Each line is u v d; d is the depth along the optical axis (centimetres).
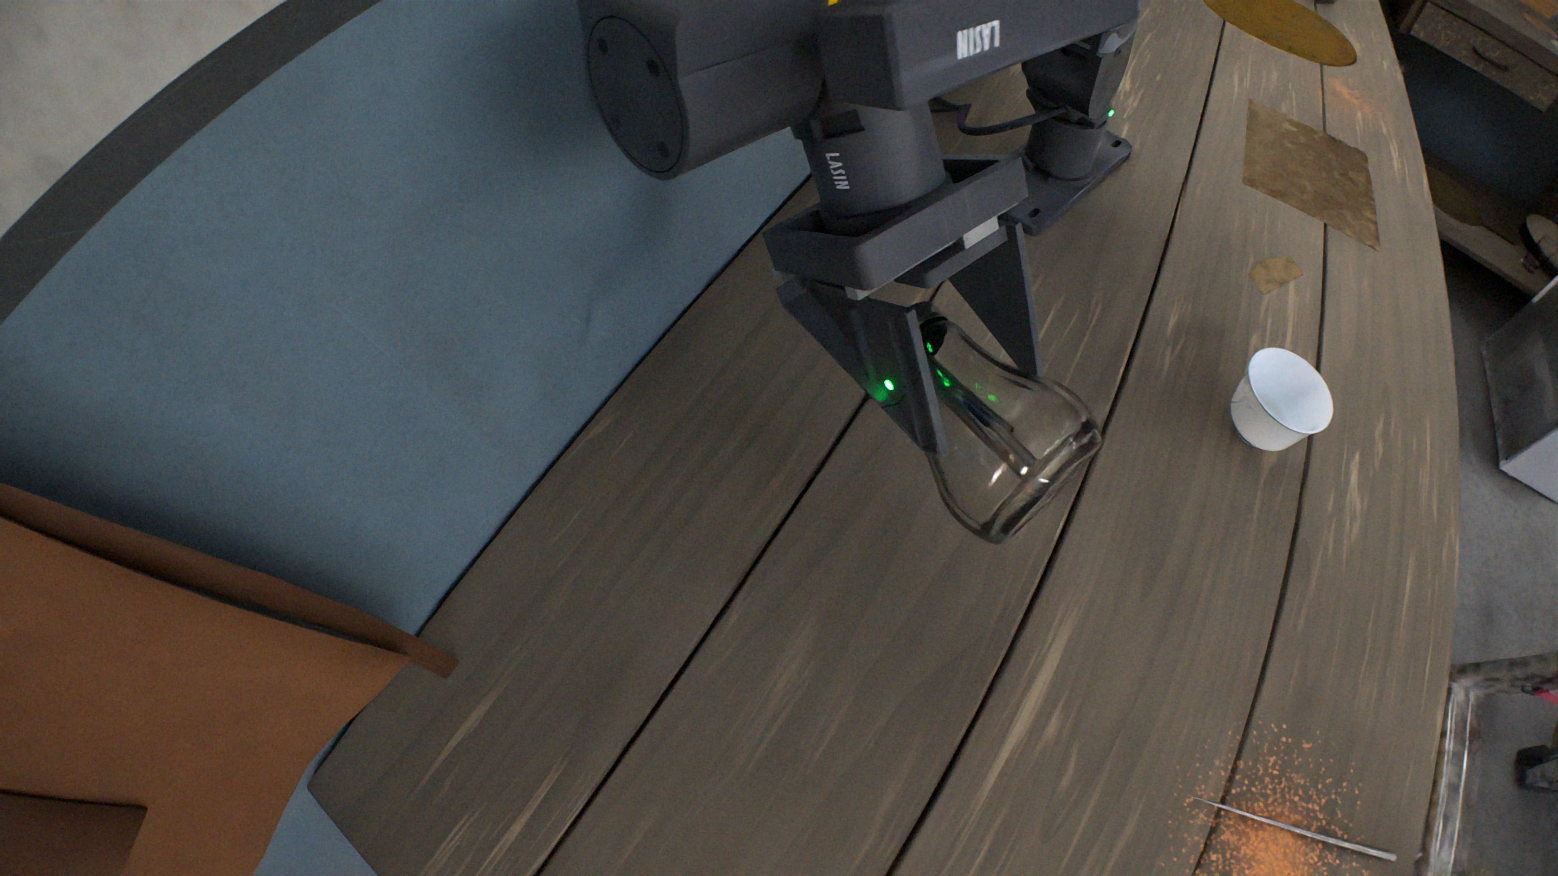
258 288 19.2
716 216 44.5
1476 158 143.6
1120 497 36.6
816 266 25.0
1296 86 60.8
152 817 17.4
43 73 10.1
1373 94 61.1
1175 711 30.0
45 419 13.7
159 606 15.6
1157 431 38.6
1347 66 64.6
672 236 41.1
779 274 28.2
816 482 38.6
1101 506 36.4
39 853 12.5
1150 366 41.2
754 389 42.2
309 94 17.6
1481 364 133.9
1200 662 31.2
